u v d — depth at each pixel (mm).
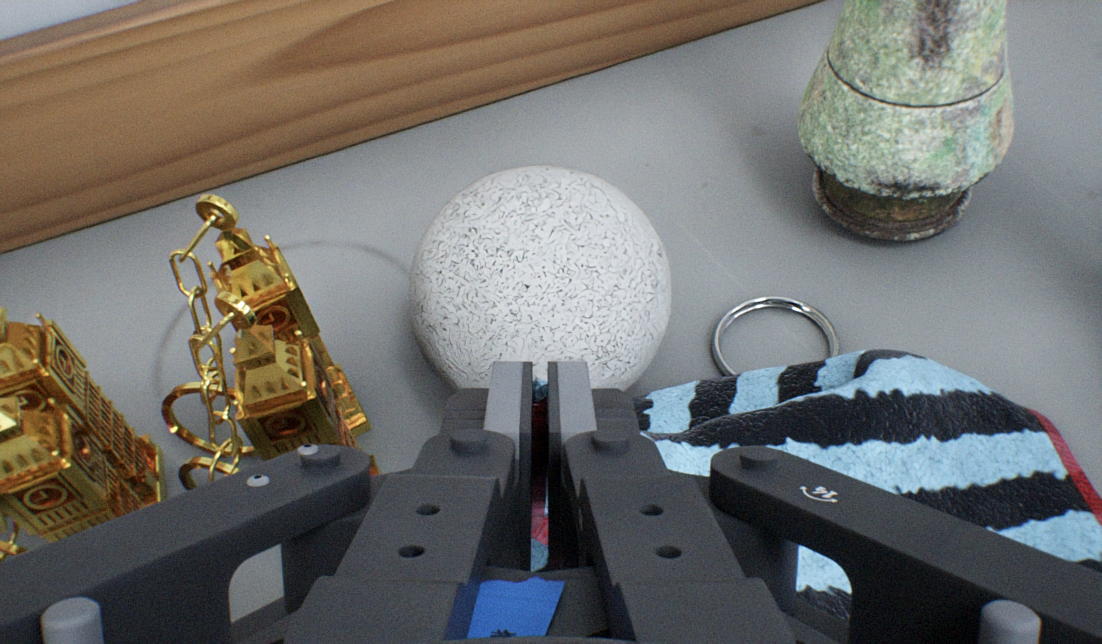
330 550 127
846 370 263
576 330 244
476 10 353
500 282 243
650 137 361
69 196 352
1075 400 273
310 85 352
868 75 275
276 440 232
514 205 251
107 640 103
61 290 345
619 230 253
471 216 254
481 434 136
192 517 115
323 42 343
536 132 370
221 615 114
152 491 280
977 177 287
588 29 374
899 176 285
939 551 108
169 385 313
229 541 113
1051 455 257
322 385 237
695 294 312
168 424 284
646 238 259
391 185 361
